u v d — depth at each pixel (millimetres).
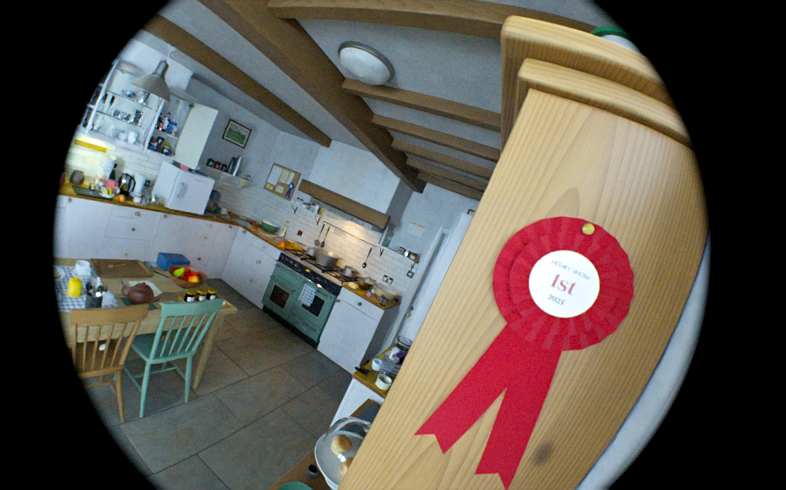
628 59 189
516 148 254
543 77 236
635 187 215
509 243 246
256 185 4719
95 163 2588
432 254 3571
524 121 252
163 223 3064
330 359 3406
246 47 1702
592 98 223
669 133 201
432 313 273
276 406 2301
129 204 2641
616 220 220
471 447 250
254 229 4087
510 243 245
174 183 3069
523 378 236
